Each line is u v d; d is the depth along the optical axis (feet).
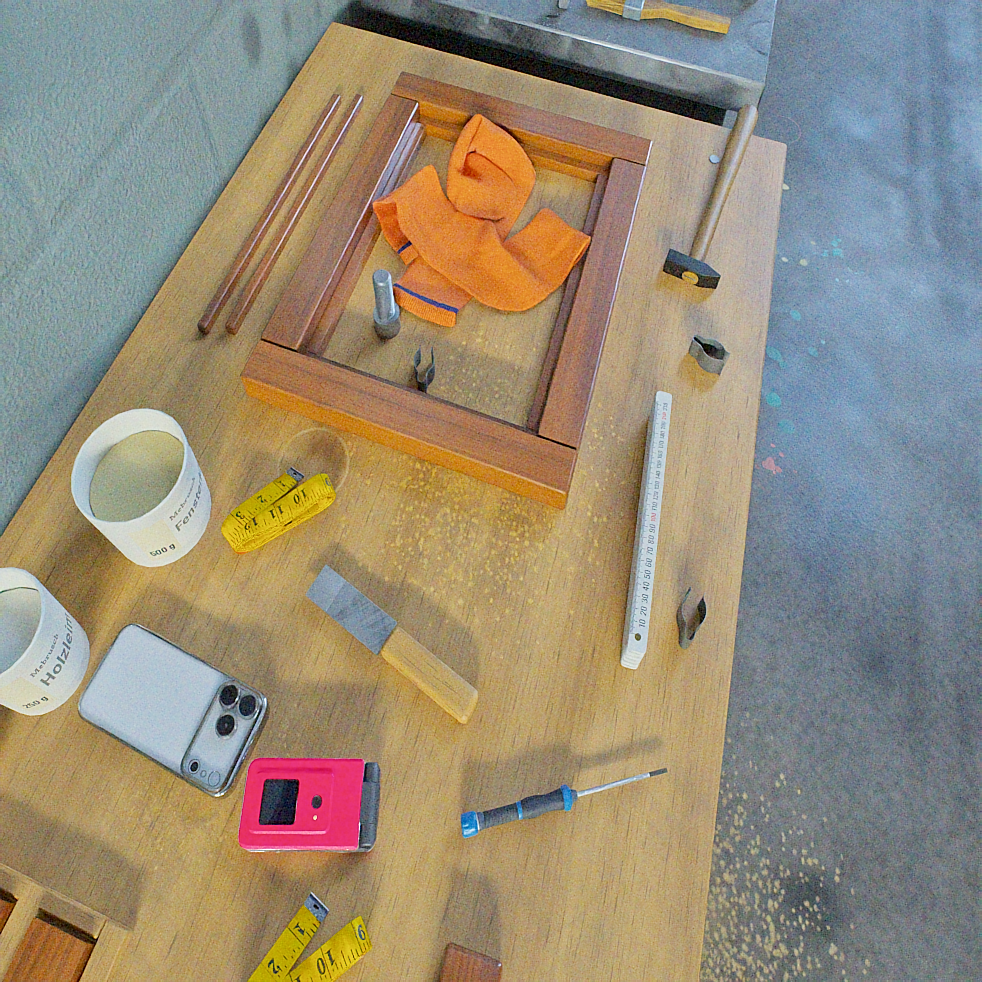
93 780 1.792
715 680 1.951
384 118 2.861
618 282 2.495
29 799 1.768
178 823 1.752
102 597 2.014
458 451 2.151
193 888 1.689
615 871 1.729
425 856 1.733
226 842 1.736
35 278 2.088
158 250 2.595
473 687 1.882
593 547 2.126
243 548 2.059
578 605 2.041
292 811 1.709
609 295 2.457
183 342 2.439
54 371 2.240
